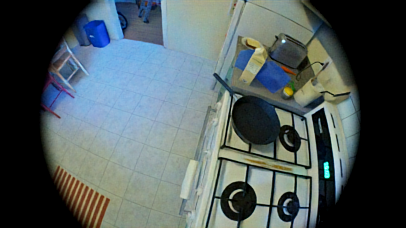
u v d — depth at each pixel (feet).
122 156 4.173
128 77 5.725
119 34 6.691
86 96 4.948
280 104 2.415
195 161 2.191
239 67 2.609
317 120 2.015
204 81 6.250
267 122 2.075
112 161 4.031
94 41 6.033
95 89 5.176
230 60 4.262
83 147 4.016
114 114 4.809
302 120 2.395
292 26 2.670
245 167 1.830
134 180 3.899
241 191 1.594
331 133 1.640
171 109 5.294
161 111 5.186
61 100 4.634
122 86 5.453
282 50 2.680
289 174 1.753
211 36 5.819
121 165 4.033
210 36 5.831
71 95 4.625
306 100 2.248
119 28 6.456
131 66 6.063
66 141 3.950
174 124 5.019
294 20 2.516
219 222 1.447
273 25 2.844
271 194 1.583
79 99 4.825
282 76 2.747
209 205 1.534
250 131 1.948
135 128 4.703
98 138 4.280
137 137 4.565
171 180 4.100
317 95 2.031
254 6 2.582
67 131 4.123
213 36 5.795
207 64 6.858
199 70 6.551
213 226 1.415
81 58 5.932
